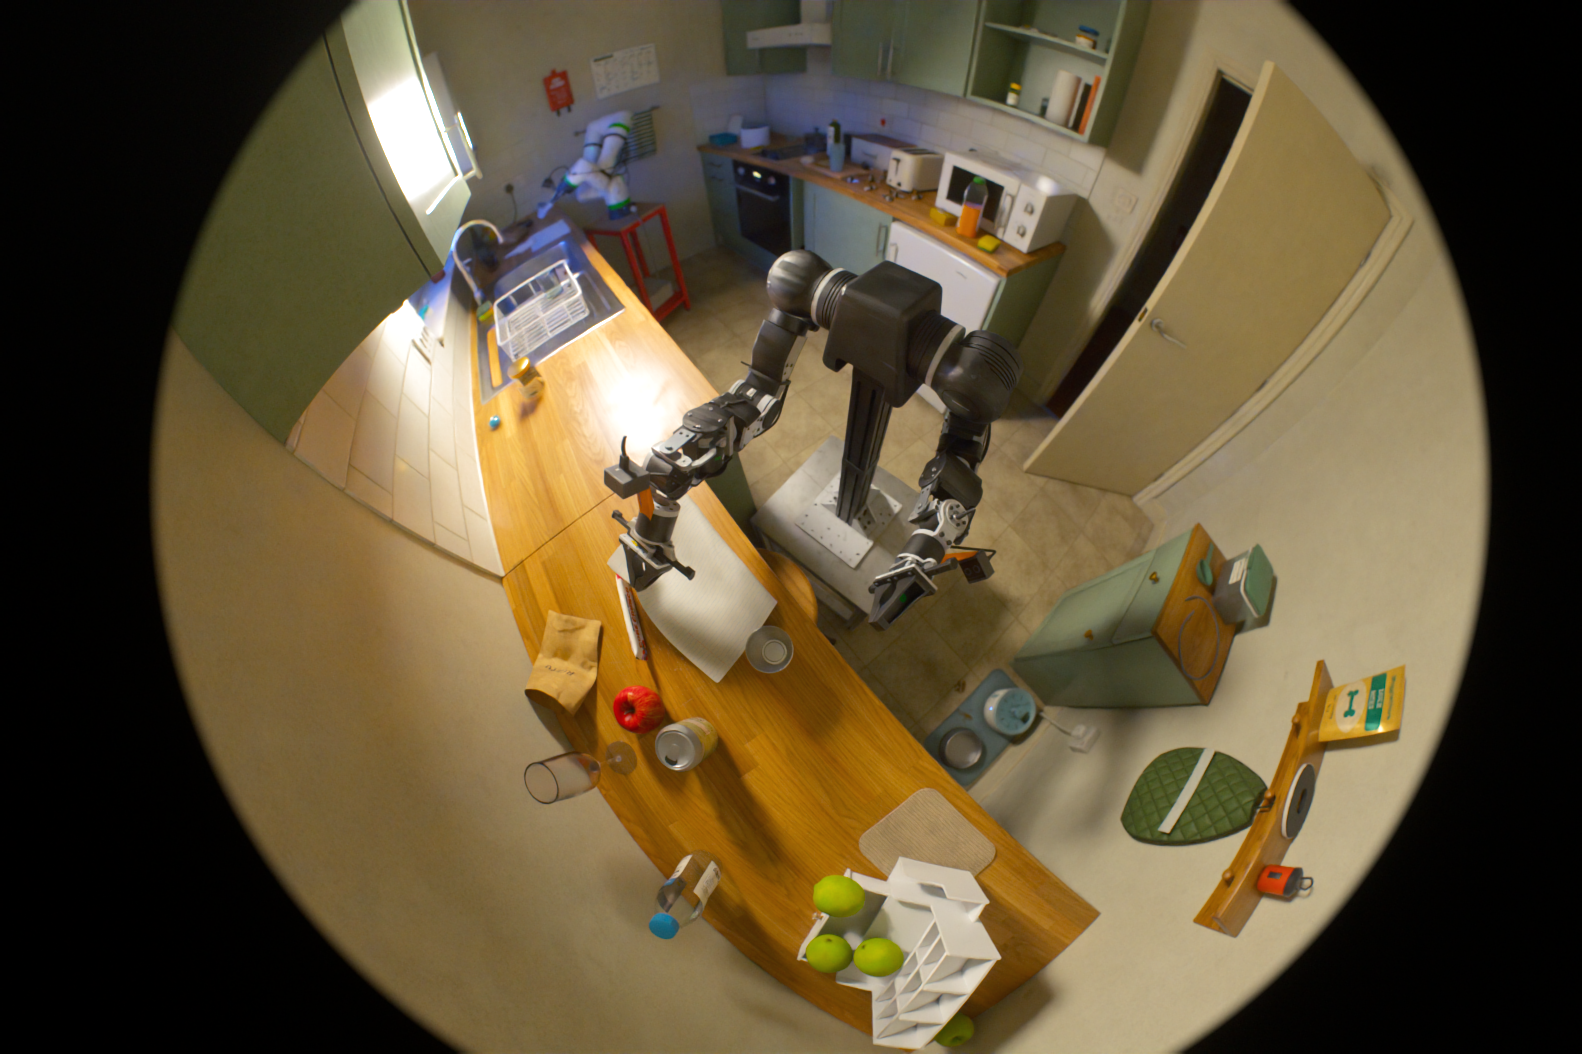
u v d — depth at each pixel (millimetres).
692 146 1936
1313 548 418
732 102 1790
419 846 99
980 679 1320
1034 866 359
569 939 143
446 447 577
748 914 337
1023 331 1719
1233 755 331
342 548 209
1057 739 996
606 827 368
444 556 434
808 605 830
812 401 1942
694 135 1872
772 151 1734
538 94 998
